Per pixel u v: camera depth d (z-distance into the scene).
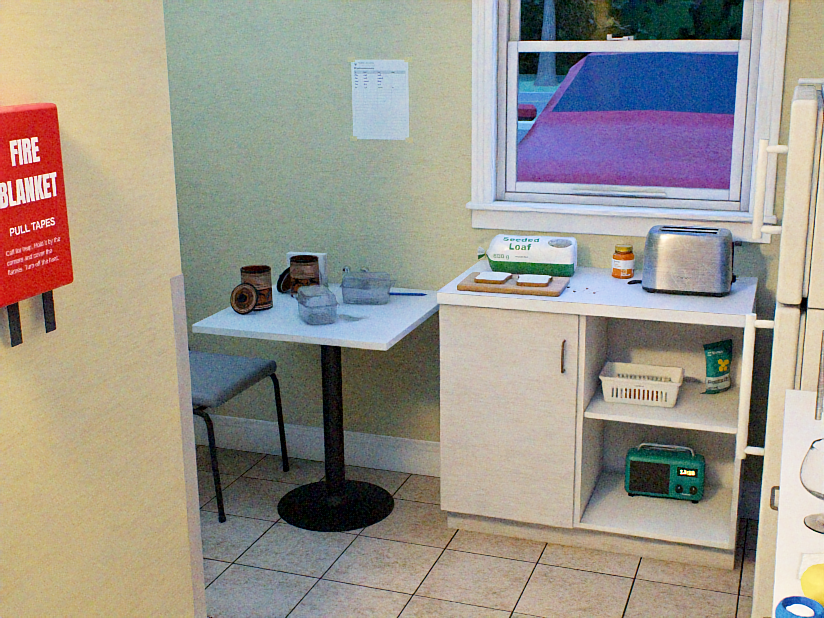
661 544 3.408
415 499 3.879
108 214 1.867
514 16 3.633
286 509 3.786
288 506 3.807
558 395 3.321
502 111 3.687
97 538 1.909
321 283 3.895
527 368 3.334
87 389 1.848
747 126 3.429
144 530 2.051
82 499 1.858
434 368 3.970
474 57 3.613
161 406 2.075
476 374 3.398
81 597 1.877
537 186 3.719
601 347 3.575
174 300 2.087
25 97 1.644
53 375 1.758
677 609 3.129
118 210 1.893
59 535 1.806
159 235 2.023
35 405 1.721
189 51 3.989
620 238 3.614
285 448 4.118
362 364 4.069
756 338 3.543
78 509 1.850
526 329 3.303
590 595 3.212
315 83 3.850
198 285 4.230
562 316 3.253
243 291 3.577
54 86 1.706
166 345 2.075
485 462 3.464
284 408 4.237
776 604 1.431
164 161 2.020
